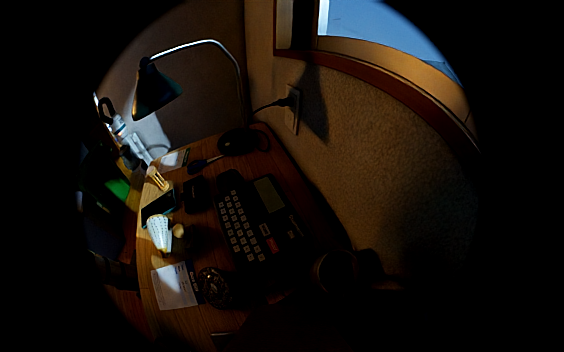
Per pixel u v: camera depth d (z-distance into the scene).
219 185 0.318
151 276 0.194
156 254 0.233
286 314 0.124
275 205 0.271
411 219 0.119
